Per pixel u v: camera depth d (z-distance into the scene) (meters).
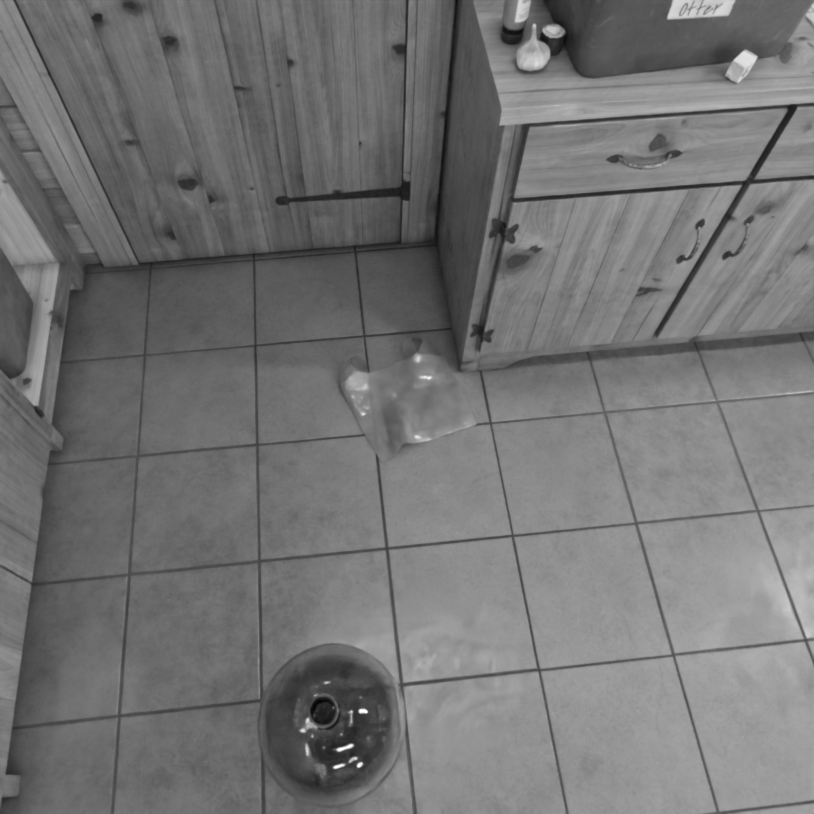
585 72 1.179
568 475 1.813
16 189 1.741
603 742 1.517
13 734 1.526
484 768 1.494
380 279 2.117
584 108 1.167
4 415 1.514
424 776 1.486
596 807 1.459
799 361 1.977
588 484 1.801
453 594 1.669
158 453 1.846
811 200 1.448
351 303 2.075
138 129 1.719
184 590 1.674
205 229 2.041
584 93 1.170
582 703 1.554
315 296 2.087
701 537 1.734
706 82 1.183
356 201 2.005
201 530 1.745
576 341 1.838
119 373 1.961
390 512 1.766
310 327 2.034
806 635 1.623
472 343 1.833
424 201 2.033
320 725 1.201
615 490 1.793
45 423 1.712
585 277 1.599
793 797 1.467
